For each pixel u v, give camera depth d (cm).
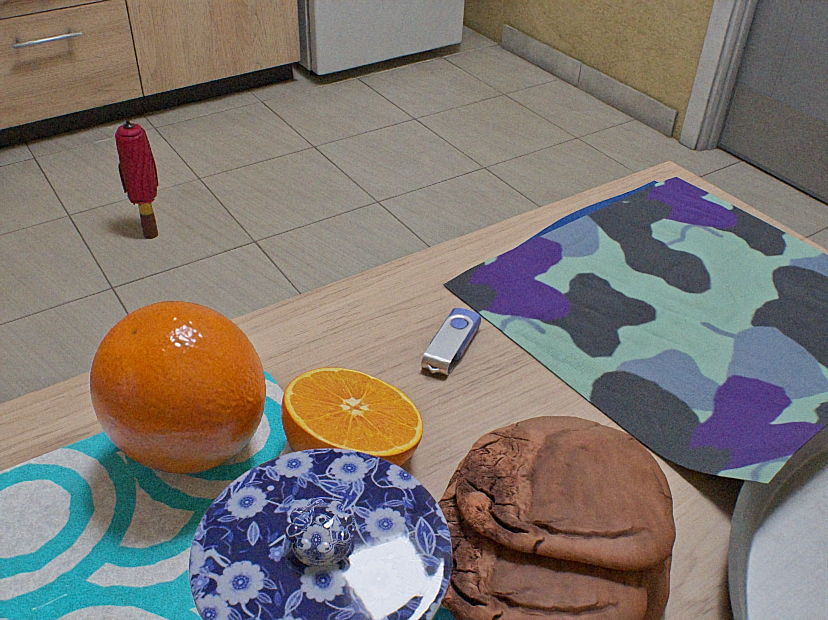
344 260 183.4
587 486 36.4
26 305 168.6
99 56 214.7
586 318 51.0
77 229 190.9
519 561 34.1
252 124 233.6
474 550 34.7
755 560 38.0
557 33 258.9
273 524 27.9
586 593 32.9
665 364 48.0
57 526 38.3
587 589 33.0
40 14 201.0
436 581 26.6
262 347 48.9
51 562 36.8
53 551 37.3
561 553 33.5
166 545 37.7
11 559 36.9
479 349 49.2
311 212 198.4
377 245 188.2
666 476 42.0
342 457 30.5
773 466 38.8
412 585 26.4
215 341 37.1
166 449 36.5
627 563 33.2
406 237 191.0
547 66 266.3
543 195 207.1
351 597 25.9
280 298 172.4
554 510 34.9
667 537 34.3
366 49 254.3
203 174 211.2
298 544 26.1
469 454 38.5
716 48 209.9
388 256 185.0
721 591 36.9
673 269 55.6
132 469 41.1
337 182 209.7
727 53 209.6
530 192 208.0
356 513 28.3
